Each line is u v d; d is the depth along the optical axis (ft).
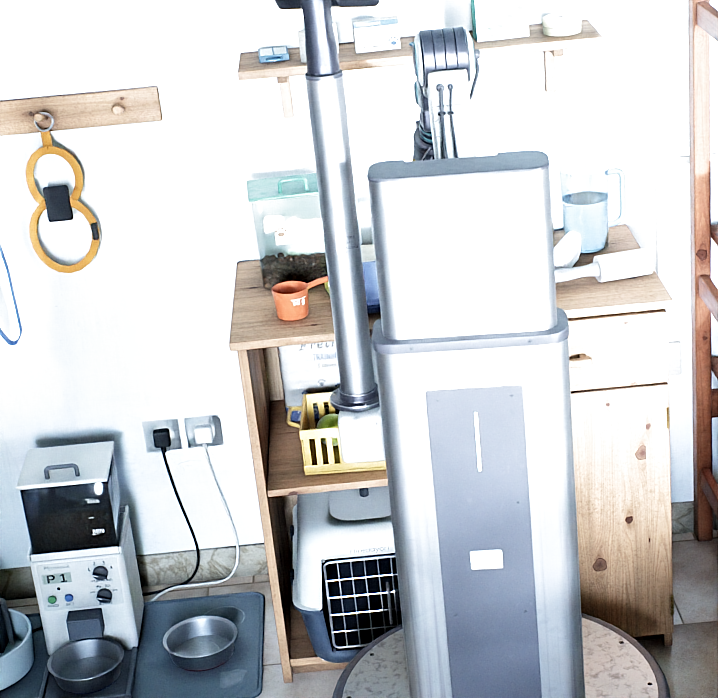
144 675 10.658
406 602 7.799
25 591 11.720
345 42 10.173
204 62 10.188
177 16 10.060
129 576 10.783
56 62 10.148
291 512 11.501
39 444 11.263
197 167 10.473
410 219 6.984
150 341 10.973
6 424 11.187
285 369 10.567
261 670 10.562
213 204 10.583
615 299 9.472
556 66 10.298
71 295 10.807
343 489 9.899
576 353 9.475
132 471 11.384
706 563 11.350
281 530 10.911
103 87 10.227
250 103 10.311
